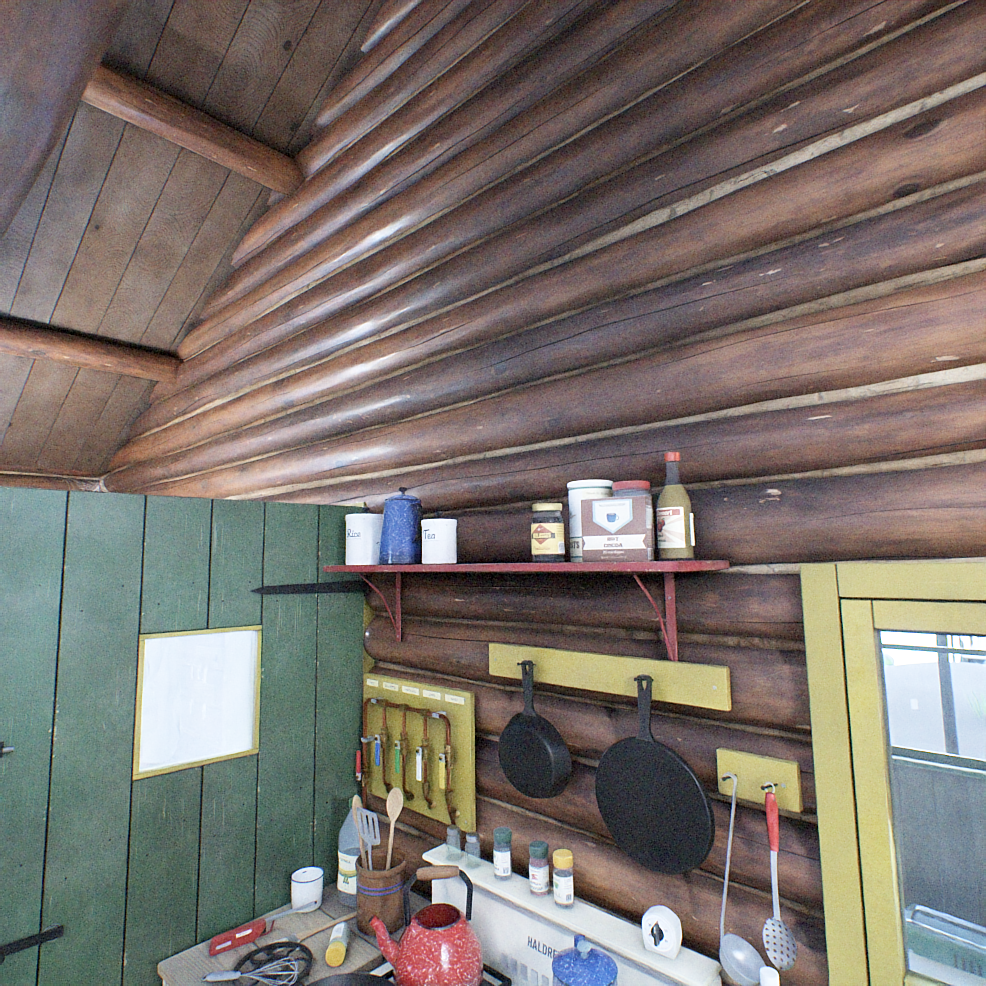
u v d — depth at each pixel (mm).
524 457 1655
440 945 1321
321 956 1482
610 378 1477
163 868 1569
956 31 1048
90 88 2058
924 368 1068
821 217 1199
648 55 1462
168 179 2560
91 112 2254
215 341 3158
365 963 1457
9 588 1413
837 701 1067
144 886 1537
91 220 2606
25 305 2857
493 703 1658
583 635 1514
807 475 1199
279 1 2143
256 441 2692
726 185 1339
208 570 1709
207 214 2759
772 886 1084
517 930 1407
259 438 2669
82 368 3297
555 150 1671
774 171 1273
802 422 1169
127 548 1581
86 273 2815
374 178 2206
